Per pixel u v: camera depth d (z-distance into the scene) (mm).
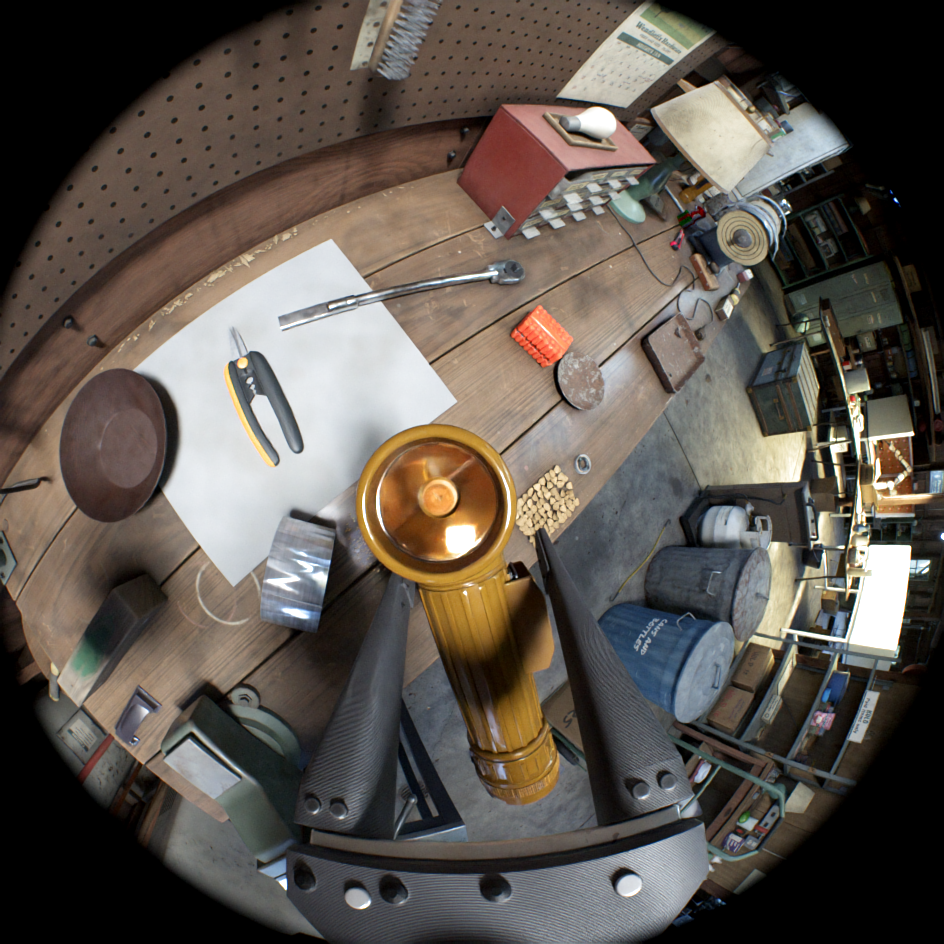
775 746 1416
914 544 3214
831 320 2207
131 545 301
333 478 409
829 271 2677
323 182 350
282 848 192
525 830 1417
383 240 451
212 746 235
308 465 399
